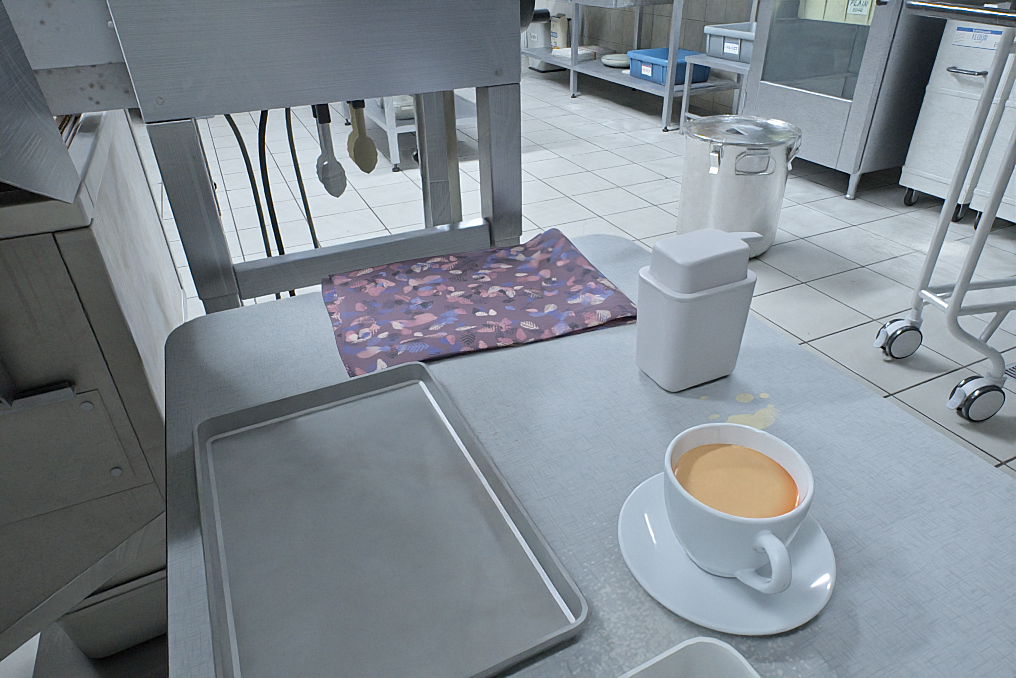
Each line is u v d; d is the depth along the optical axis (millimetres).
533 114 4654
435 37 736
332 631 373
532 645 345
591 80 5726
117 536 716
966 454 493
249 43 662
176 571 415
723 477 389
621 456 499
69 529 688
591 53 5168
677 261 509
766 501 372
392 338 640
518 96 811
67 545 696
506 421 537
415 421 536
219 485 476
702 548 368
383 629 374
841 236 2676
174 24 628
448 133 861
